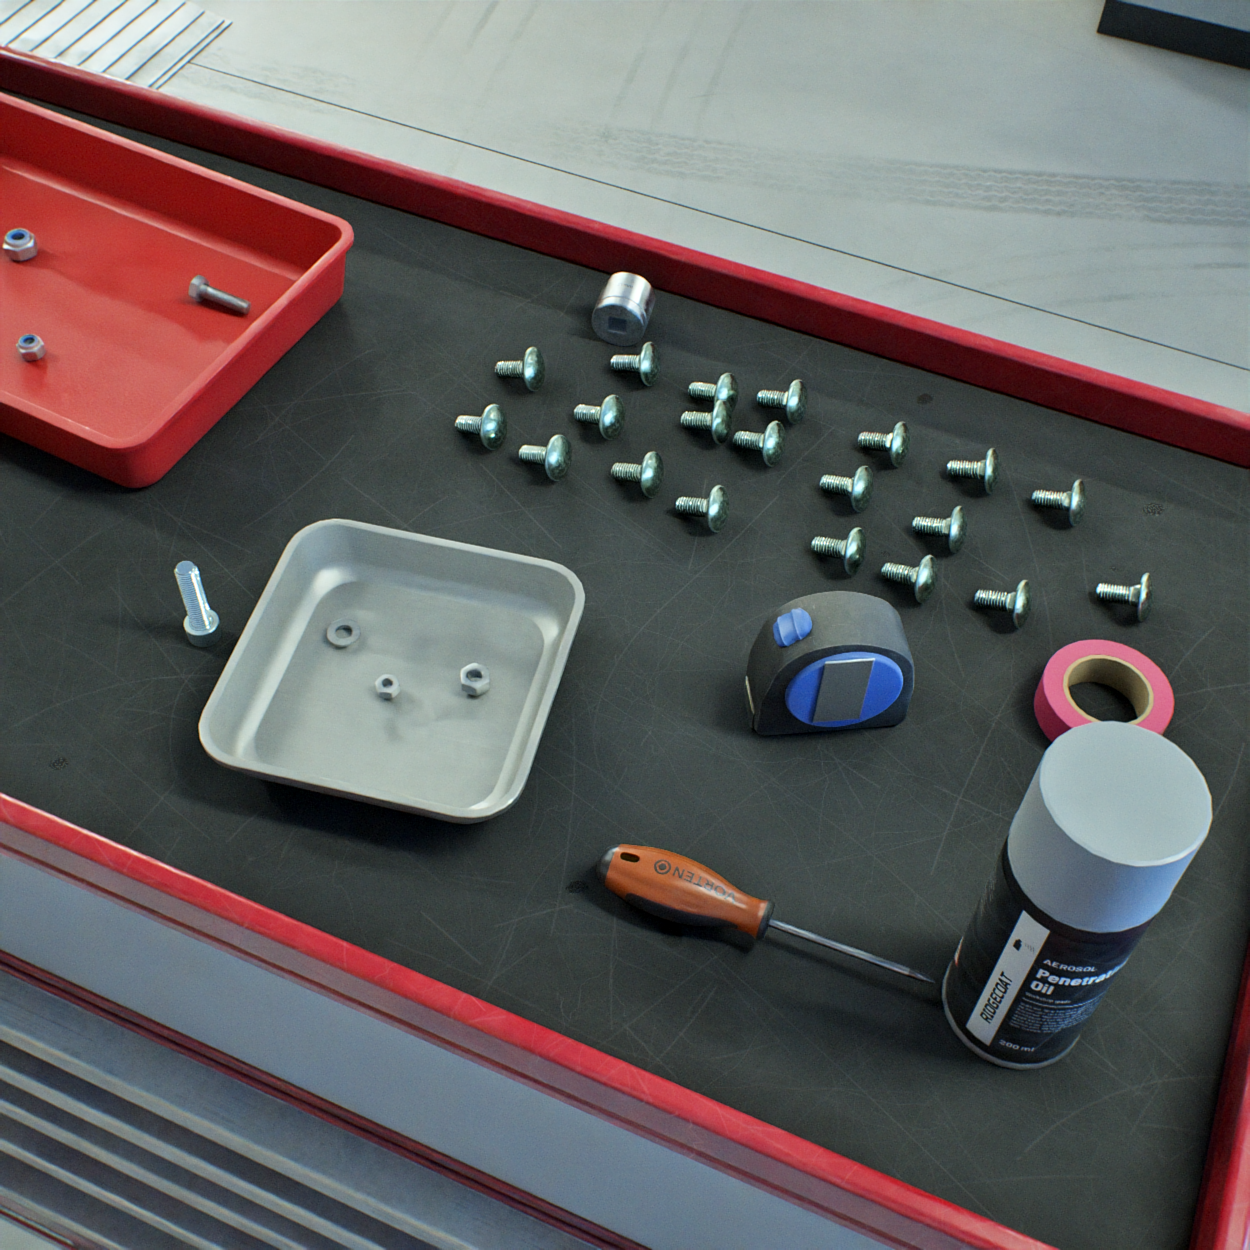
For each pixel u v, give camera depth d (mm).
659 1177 636
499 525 787
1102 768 508
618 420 820
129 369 848
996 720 720
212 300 878
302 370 855
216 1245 1001
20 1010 798
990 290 2642
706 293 897
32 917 732
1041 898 521
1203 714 725
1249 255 2724
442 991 598
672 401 848
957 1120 600
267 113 2905
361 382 850
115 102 983
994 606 752
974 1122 599
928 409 850
